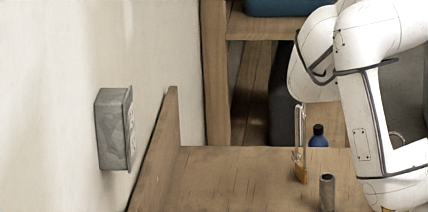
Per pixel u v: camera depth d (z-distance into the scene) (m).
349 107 1.578
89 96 1.620
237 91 3.485
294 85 1.807
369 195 1.590
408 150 1.606
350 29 1.557
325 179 2.032
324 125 3.253
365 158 1.573
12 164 1.258
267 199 2.093
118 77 1.817
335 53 1.587
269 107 3.064
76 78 1.544
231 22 2.801
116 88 1.678
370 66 1.549
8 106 1.242
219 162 2.227
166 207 2.090
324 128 3.237
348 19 1.563
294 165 2.199
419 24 1.596
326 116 3.302
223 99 2.808
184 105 2.520
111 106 1.637
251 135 3.226
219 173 2.189
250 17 2.822
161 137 2.065
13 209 1.262
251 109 3.371
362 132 1.565
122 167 1.673
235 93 3.474
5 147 1.232
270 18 2.809
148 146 2.084
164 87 2.255
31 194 1.332
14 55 1.263
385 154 1.559
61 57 1.465
